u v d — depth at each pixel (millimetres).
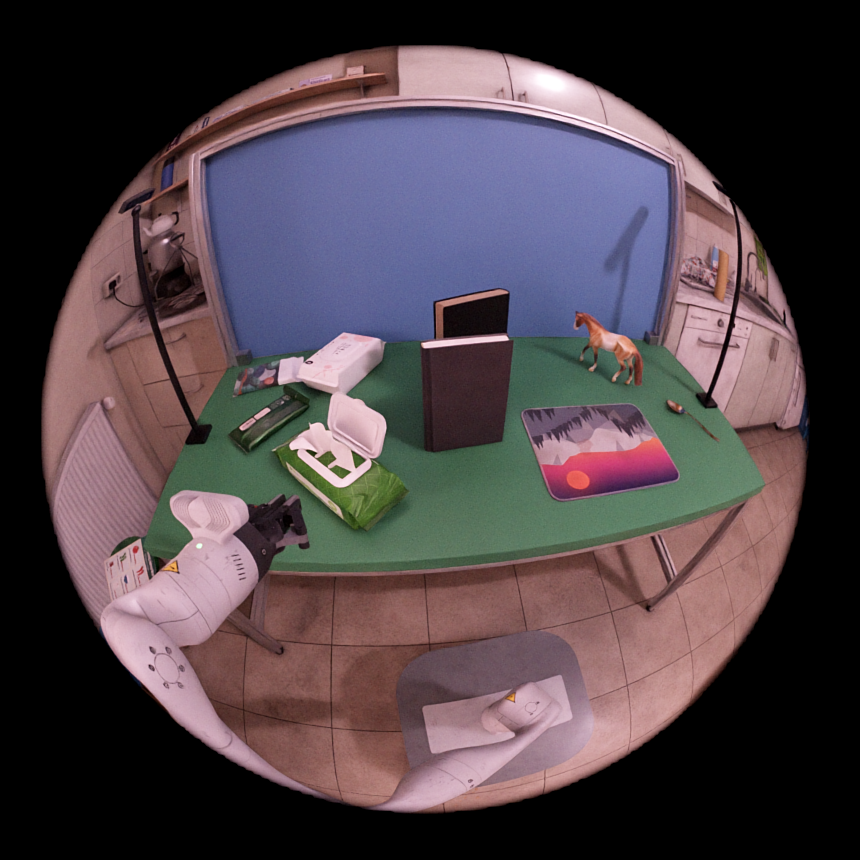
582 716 603
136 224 406
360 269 896
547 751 536
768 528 1146
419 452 714
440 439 694
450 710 667
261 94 817
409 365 950
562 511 592
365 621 1149
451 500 625
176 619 198
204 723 135
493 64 653
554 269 915
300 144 638
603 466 658
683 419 754
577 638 1039
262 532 352
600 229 825
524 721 407
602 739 679
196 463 705
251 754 154
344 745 771
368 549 556
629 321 1022
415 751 581
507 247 874
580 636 1043
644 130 762
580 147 657
